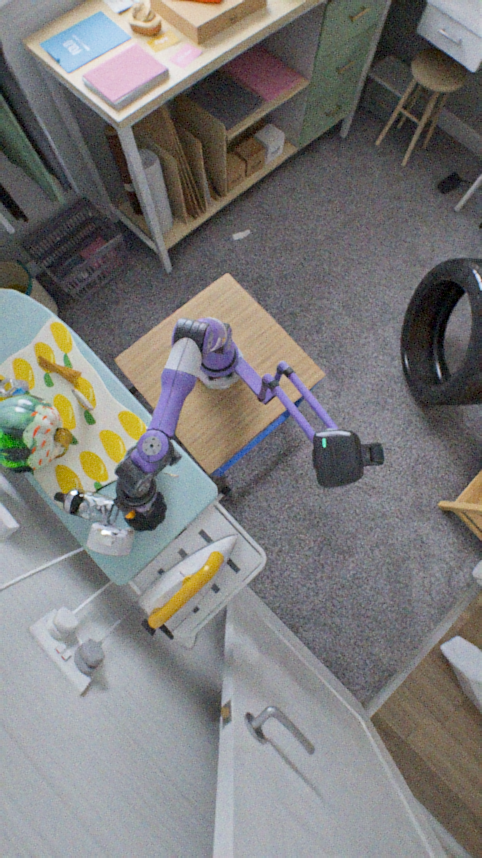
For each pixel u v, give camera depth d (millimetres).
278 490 1663
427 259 1900
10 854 291
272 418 947
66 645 550
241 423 943
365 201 1968
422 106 2070
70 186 1161
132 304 1831
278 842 415
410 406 1742
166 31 1063
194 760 581
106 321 1812
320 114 1715
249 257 1887
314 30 1308
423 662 1522
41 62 1070
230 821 389
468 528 1635
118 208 1926
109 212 1829
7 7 987
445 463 1691
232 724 561
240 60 1484
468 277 1205
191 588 639
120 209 1760
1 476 804
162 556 781
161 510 736
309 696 1025
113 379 842
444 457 1697
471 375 1222
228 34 1066
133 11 1022
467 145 2045
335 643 1538
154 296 1840
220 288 1015
